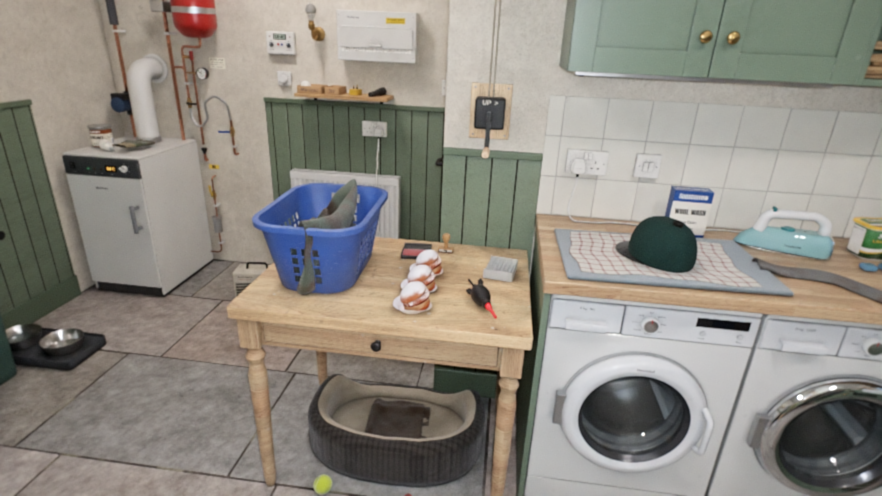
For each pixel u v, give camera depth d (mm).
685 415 1594
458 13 1784
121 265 3028
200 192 3368
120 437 2046
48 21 2742
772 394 1557
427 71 2964
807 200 1861
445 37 2882
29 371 2403
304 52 3013
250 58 3067
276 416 2192
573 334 1567
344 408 2160
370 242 1819
